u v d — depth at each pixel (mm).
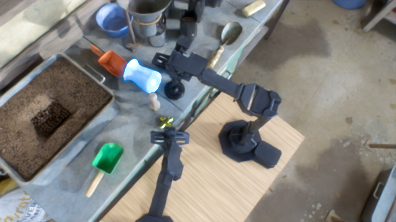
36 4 967
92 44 1224
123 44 1223
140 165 1094
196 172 1114
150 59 1206
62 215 947
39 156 906
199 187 1091
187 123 1412
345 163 1882
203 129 1186
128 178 1060
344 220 1648
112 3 1218
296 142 1182
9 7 667
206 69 746
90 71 1170
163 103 1128
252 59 2176
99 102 992
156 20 914
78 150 1001
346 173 1855
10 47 990
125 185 1097
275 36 2276
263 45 2234
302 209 1752
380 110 2054
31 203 1359
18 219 1324
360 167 1876
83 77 1029
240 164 1134
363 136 1966
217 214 1055
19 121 963
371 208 1685
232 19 1315
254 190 1096
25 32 1002
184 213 1051
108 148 1024
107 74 1168
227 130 1180
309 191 1798
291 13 2379
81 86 1013
